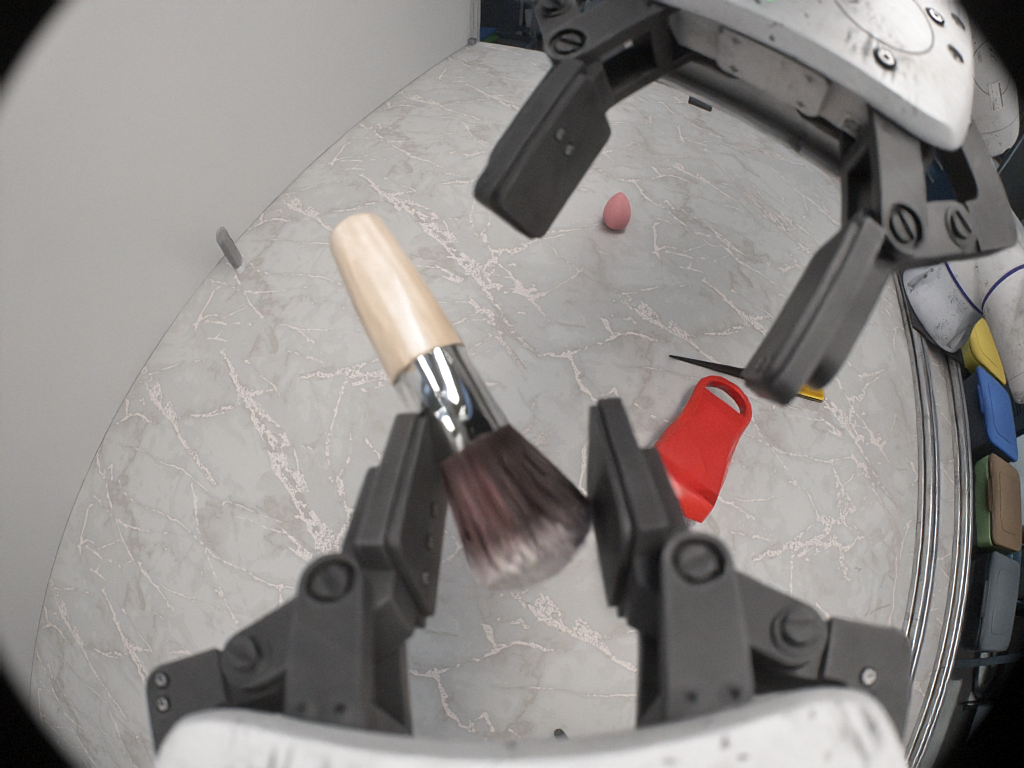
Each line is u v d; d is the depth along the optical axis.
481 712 0.316
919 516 0.394
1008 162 0.720
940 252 0.054
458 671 0.335
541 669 0.339
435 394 0.097
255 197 0.557
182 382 0.450
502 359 0.484
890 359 0.519
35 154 0.185
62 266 0.279
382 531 0.067
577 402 0.464
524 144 0.081
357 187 0.613
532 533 0.085
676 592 0.054
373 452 0.428
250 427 0.431
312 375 0.464
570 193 0.107
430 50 0.788
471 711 0.316
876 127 0.053
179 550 0.358
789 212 0.656
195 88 0.351
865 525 0.399
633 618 0.068
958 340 0.467
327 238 0.561
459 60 0.857
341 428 0.438
